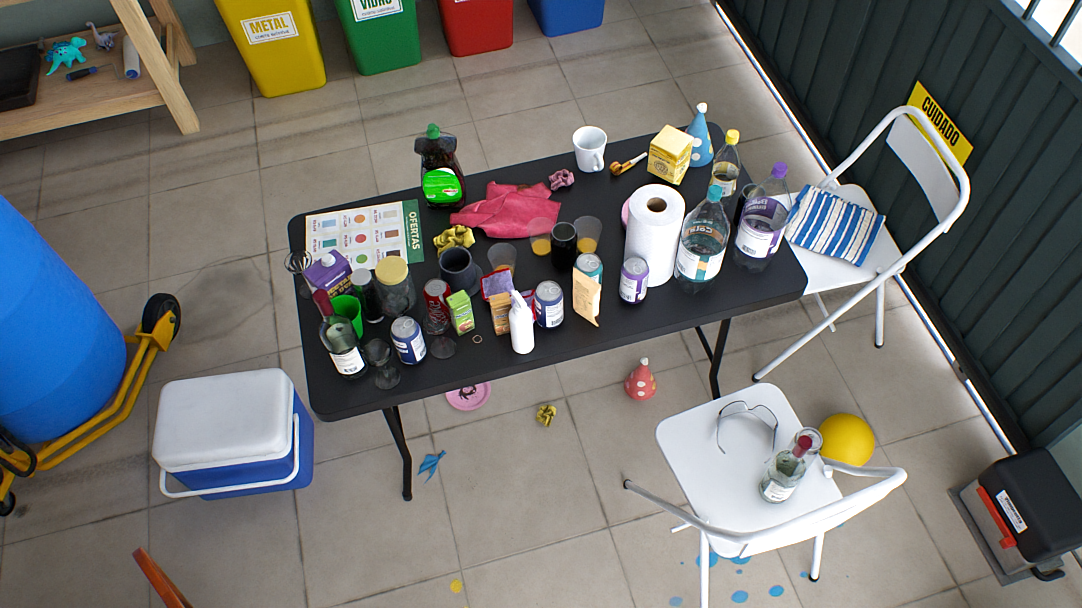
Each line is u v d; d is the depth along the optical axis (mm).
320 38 3647
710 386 2572
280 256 2932
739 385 2570
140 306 2826
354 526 2349
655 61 3477
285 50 3238
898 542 2267
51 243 3007
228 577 2274
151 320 2593
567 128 3259
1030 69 1968
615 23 3635
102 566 2301
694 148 2084
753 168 3102
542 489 2395
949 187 2069
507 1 3342
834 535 2286
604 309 1870
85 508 2403
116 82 3151
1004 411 2340
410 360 1773
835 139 2960
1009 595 2172
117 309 2822
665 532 2309
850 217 2356
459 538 2319
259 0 3015
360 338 1847
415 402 2574
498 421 2527
